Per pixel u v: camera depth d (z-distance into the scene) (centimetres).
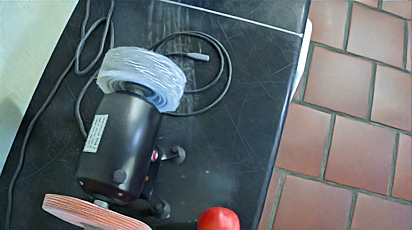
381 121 162.4
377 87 167.8
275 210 149.2
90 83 75.5
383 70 170.8
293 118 161.8
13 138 71.3
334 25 178.0
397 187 152.7
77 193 68.6
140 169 56.1
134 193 55.4
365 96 166.2
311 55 172.3
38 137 71.9
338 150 157.6
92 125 56.8
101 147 54.5
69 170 70.0
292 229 146.6
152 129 58.1
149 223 67.3
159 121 59.7
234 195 69.4
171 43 79.3
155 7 82.2
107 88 63.1
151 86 59.1
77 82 75.9
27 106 73.9
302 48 81.9
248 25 81.2
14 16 61.4
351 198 151.0
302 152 157.1
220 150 72.1
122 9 81.9
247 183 70.2
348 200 150.7
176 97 60.7
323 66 170.4
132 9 81.9
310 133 159.8
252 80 77.0
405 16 181.9
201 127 73.5
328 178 153.6
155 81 57.8
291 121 161.4
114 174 51.1
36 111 73.7
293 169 154.6
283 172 154.3
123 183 51.3
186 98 75.3
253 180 70.4
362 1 183.6
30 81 72.6
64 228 66.4
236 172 70.8
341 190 152.0
